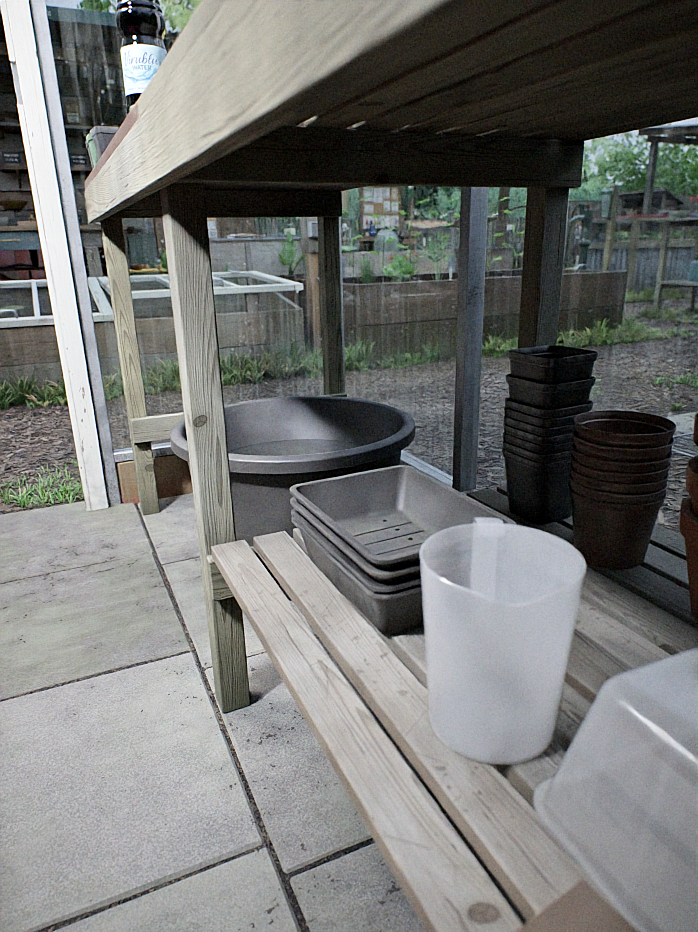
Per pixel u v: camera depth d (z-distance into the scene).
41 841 0.756
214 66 0.396
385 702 0.554
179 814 0.787
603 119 0.750
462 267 1.239
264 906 0.674
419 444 2.227
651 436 0.699
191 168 0.541
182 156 0.513
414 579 0.617
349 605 0.705
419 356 3.802
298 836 0.755
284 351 3.468
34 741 0.911
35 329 2.944
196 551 1.472
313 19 0.262
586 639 0.644
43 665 1.080
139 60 0.768
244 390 3.122
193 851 0.738
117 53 6.342
